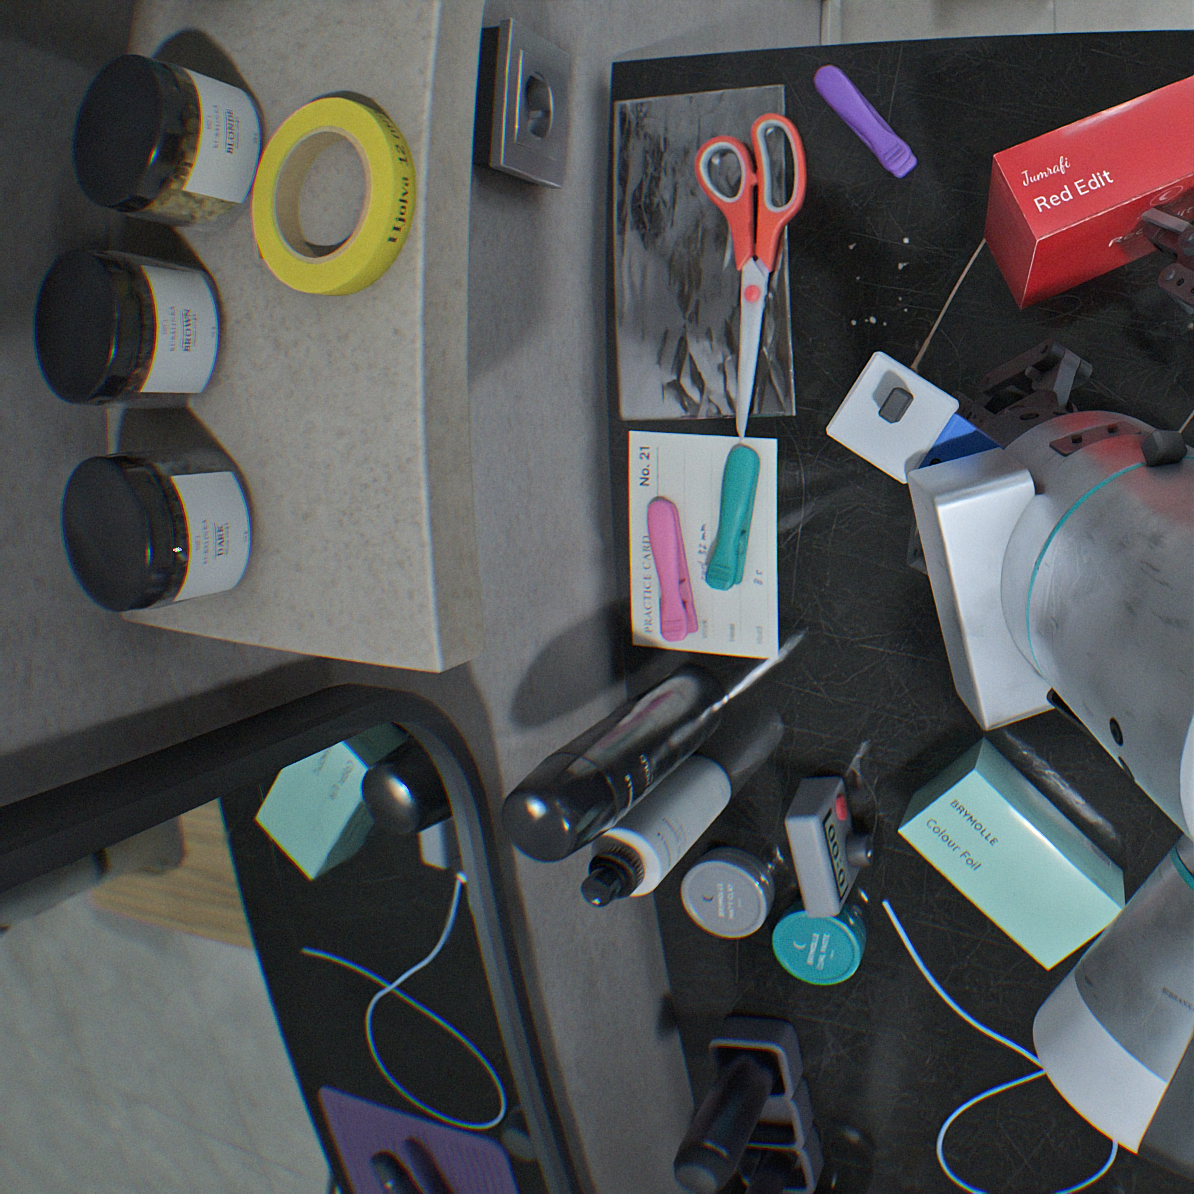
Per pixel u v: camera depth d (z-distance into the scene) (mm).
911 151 745
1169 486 347
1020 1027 687
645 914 706
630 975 657
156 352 254
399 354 289
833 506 724
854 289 737
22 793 212
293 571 283
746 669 713
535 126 638
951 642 402
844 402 412
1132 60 751
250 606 281
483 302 589
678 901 696
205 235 292
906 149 718
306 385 288
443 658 283
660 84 750
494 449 591
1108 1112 299
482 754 529
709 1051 647
